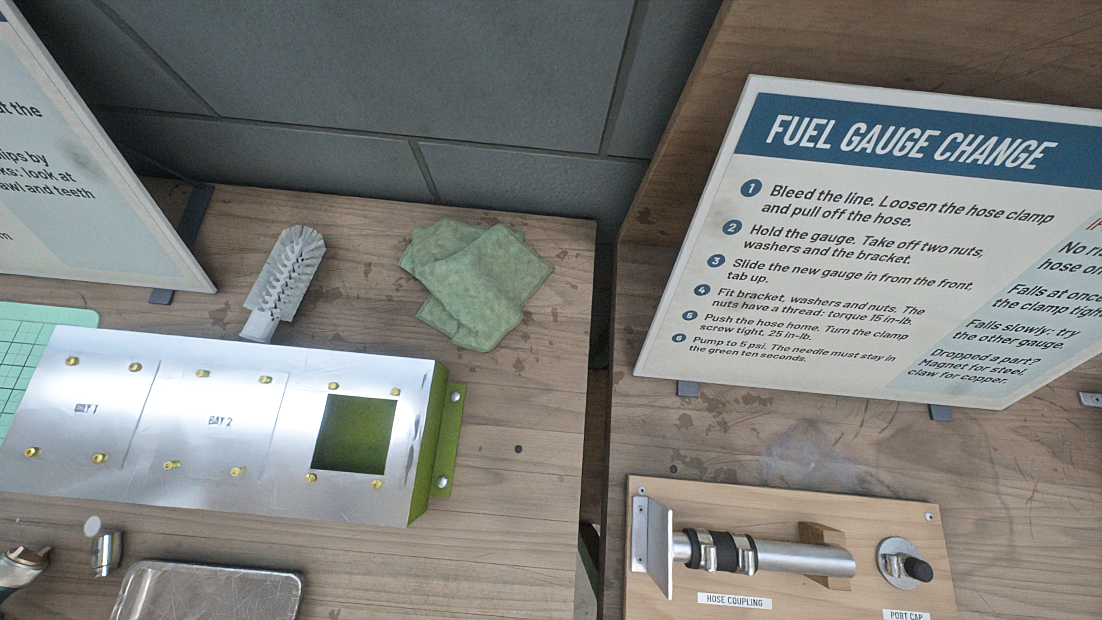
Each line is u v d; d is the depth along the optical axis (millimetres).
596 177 458
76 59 359
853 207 297
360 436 441
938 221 301
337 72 347
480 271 457
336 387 384
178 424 370
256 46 329
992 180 276
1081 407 483
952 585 412
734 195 296
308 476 358
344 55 329
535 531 423
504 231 499
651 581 403
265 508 354
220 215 515
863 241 317
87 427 366
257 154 474
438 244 470
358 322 481
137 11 308
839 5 221
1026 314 360
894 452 460
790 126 259
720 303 374
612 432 455
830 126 258
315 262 476
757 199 297
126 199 386
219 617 388
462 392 459
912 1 216
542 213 547
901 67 253
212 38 325
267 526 415
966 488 451
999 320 368
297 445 370
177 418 371
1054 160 264
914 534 424
